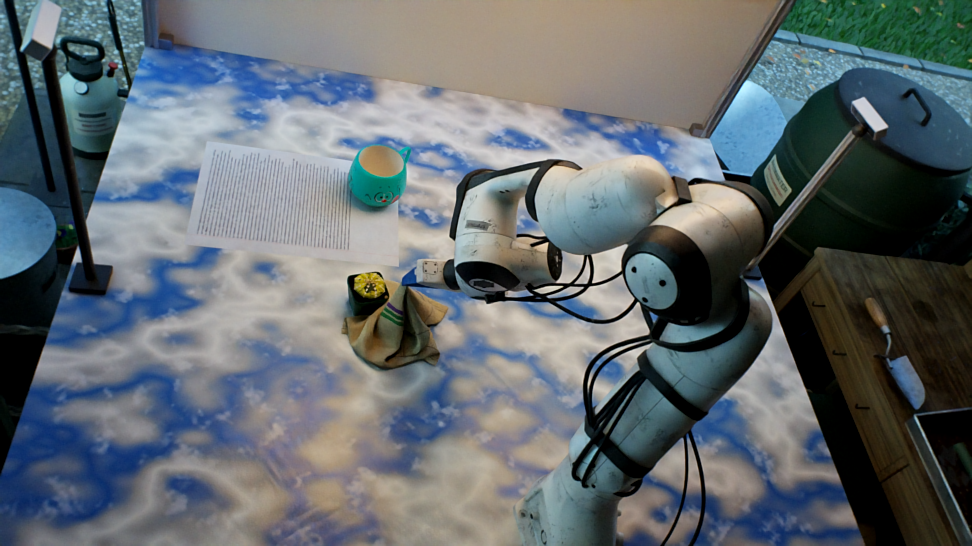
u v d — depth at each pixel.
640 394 1.001
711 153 2.165
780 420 1.620
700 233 0.838
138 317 1.373
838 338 1.959
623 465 1.008
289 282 1.507
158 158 1.616
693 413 0.968
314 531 1.220
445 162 1.846
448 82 2.011
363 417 1.367
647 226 0.916
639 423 1.005
